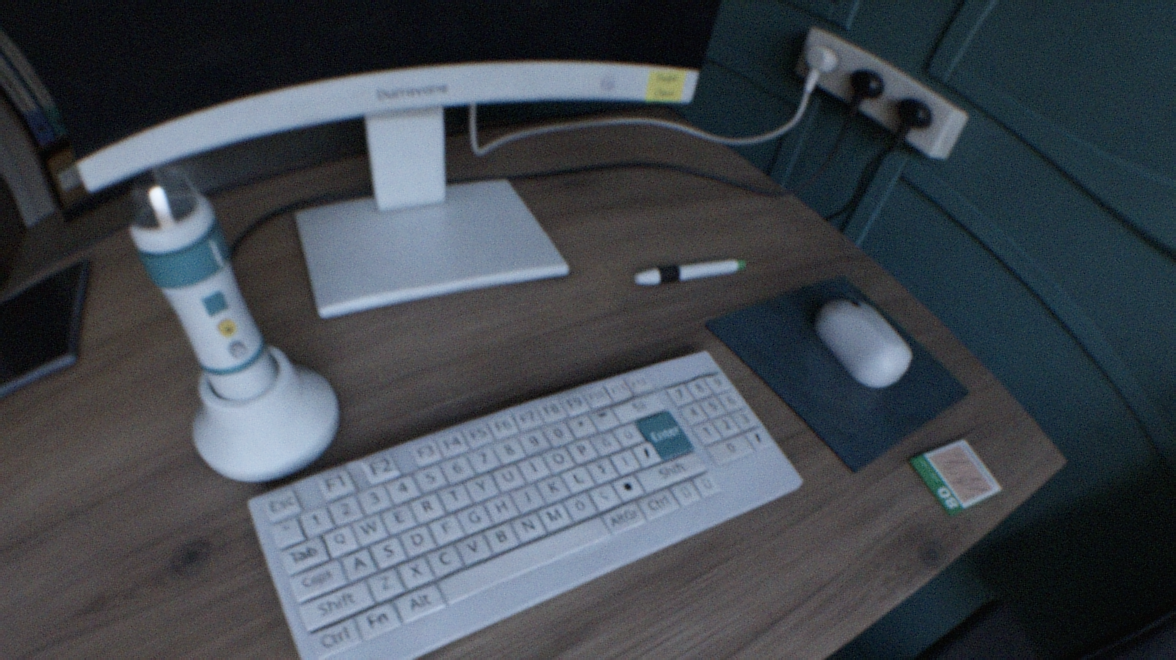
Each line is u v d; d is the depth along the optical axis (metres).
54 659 0.271
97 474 0.321
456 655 0.299
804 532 0.358
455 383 0.378
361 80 0.305
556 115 0.581
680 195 0.528
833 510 0.369
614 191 0.515
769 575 0.341
